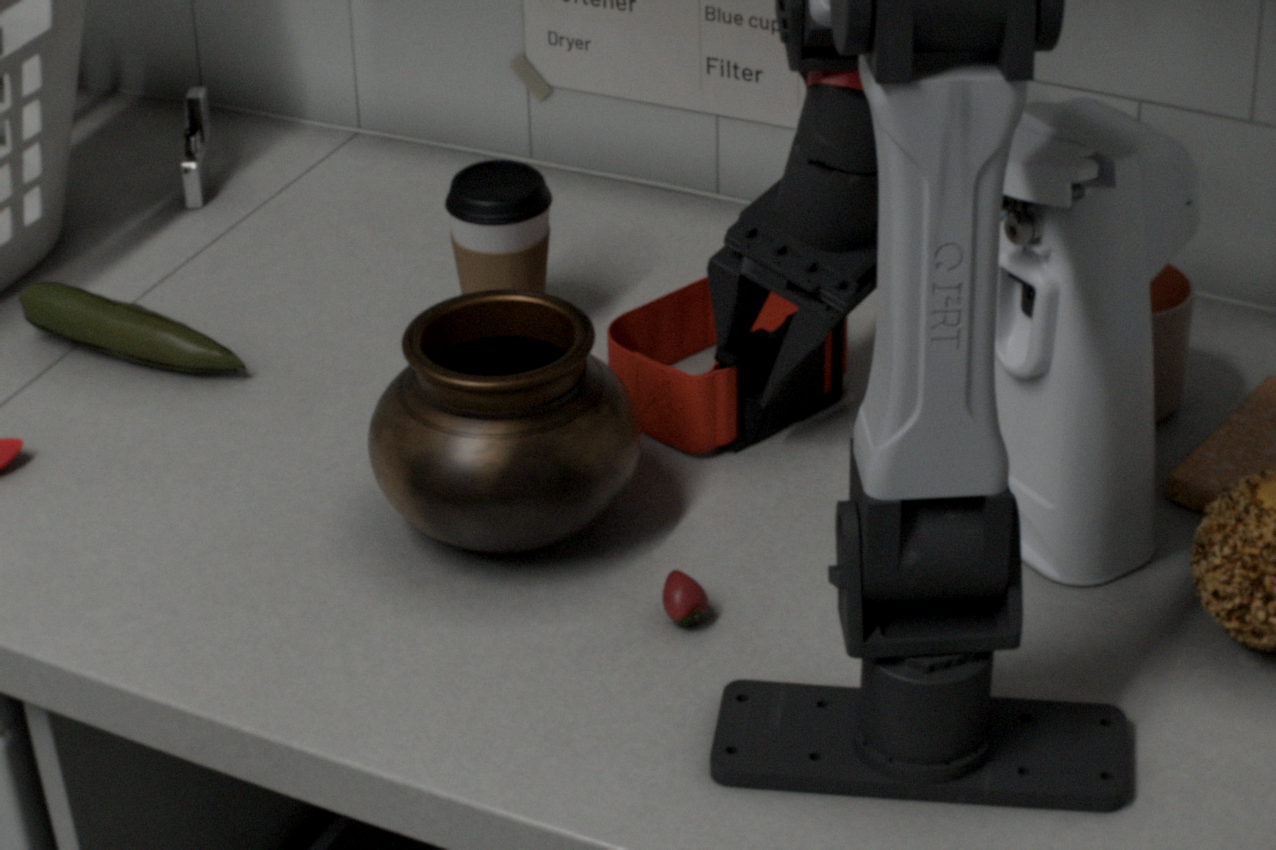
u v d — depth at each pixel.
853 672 1.134
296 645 1.163
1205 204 1.428
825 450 1.311
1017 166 1.082
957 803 1.047
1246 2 1.346
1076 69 1.423
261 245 1.550
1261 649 1.118
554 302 1.226
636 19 1.549
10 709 1.248
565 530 1.192
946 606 1.047
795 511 1.258
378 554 1.232
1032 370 1.149
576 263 1.515
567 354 1.178
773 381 1.280
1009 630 1.019
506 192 1.369
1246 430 1.287
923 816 1.040
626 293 1.477
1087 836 1.023
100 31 1.776
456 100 1.654
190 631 1.174
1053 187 1.074
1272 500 1.099
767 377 1.302
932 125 0.912
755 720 1.087
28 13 1.564
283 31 1.693
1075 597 1.183
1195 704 1.102
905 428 0.978
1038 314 1.130
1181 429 1.322
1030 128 1.130
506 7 1.594
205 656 1.156
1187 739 1.080
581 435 1.180
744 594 1.193
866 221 1.240
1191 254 1.451
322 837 1.507
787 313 1.389
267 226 1.575
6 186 1.627
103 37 1.778
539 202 1.368
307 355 1.419
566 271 1.505
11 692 1.184
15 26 1.573
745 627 1.169
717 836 1.033
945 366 0.964
